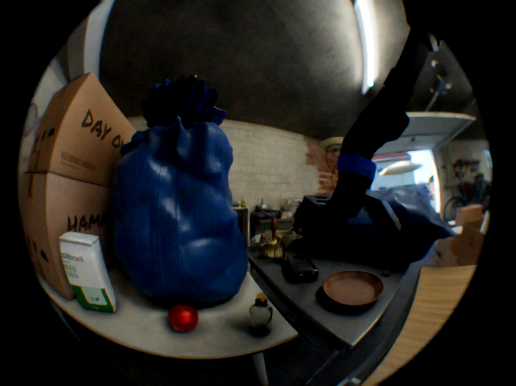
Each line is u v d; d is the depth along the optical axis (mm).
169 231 194
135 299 150
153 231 185
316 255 446
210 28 550
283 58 906
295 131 2389
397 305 320
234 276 256
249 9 406
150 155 211
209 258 218
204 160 257
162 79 987
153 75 885
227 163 297
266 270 367
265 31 620
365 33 349
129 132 382
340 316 127
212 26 533
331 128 2145
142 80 886
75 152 121
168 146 242
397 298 389
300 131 2376
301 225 608
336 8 252
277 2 330
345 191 180
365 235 321
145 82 933
